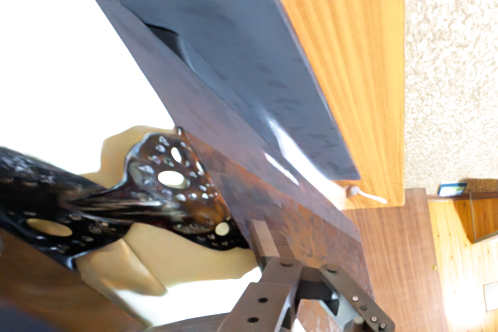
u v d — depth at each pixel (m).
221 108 0.170
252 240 0.088
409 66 0.734
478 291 2.502
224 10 0.159
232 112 0.182
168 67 0.130
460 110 0.993
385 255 1.825
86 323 0.077
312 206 0.324
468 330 2.527
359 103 0.286
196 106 0.146
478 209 2.342
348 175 0.441
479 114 1.044
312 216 0.315
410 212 1.843
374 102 0.288
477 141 1.284
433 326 2.094
